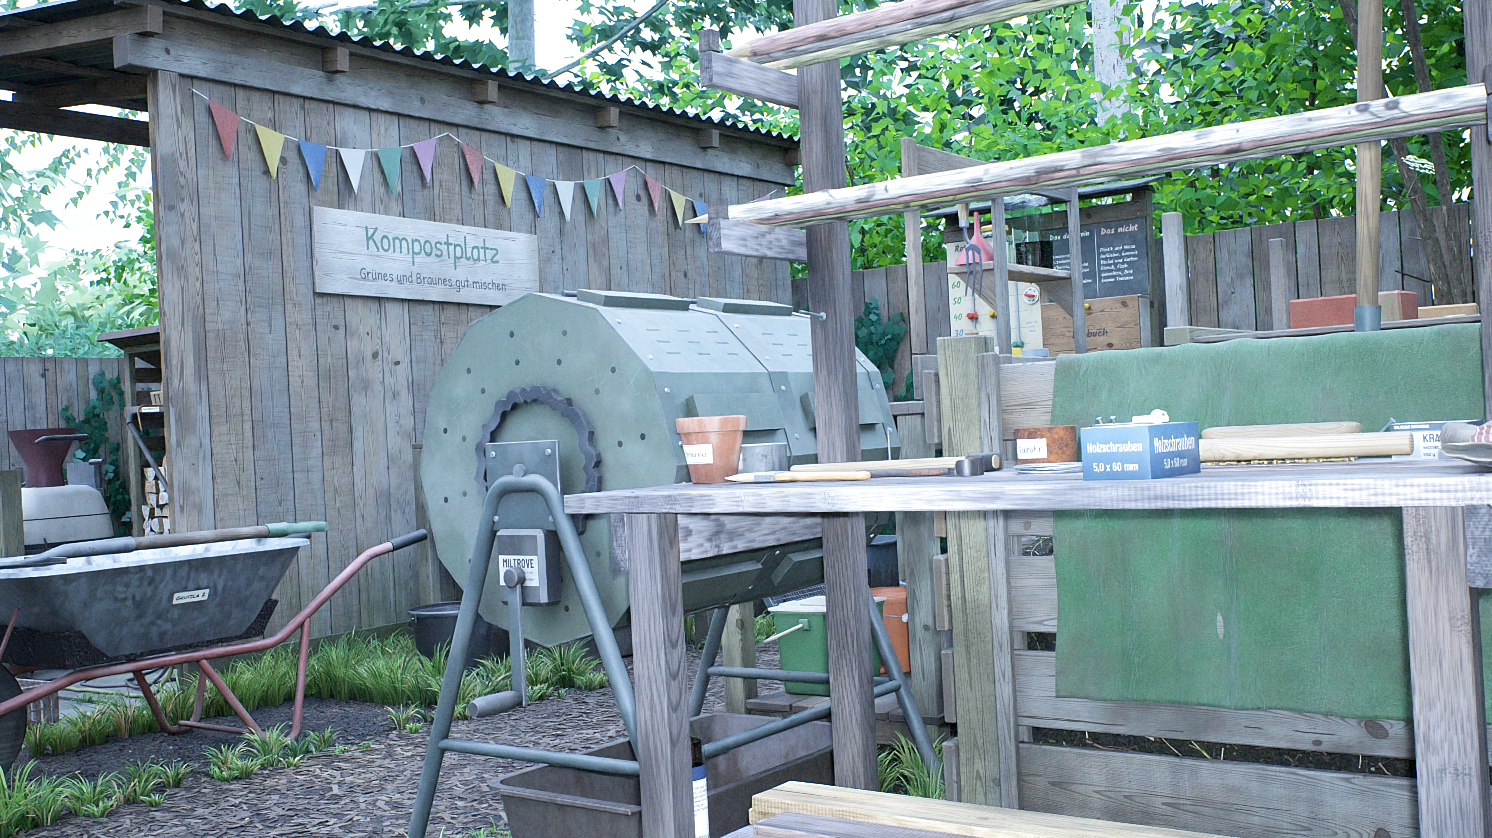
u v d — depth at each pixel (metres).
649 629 1.761
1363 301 2.276
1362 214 2.269
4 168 15.533
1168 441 1.492
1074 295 3.819
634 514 1.771
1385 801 1.936
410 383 5.361
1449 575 1.232
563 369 2.423
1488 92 1.409
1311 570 1.975
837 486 1.676
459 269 5.556
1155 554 2.096
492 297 5.690
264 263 4.873
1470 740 1.226
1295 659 1.982
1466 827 1.230
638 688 1.774
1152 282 6.227
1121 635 2.133
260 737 3.808
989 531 2.245
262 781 3.582
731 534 1.954
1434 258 5.408
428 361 5.435
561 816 2.494
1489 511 1.213
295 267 4.972
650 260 6.520
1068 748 2.205
